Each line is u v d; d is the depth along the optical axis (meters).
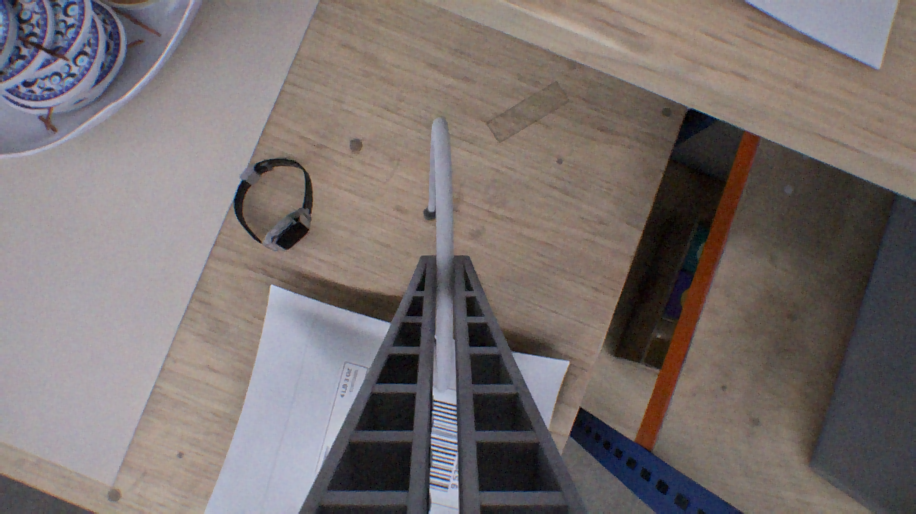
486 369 0.119
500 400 0.106
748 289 0.573
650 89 0.171
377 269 0.608
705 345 0.567
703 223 0.919
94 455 0.580
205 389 0.591
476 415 0.107
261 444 0.527
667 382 0.578
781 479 0.560
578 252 0.617
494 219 0.616
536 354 0.607
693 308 0.585
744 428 0.562
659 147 0.630
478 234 0.615
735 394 0.564
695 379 0.564
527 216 0.618
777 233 0.578
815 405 0.567
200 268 0.599
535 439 0.094
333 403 0.518
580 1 0.157
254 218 0.606
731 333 0.569
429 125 0.621
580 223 0.620
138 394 0.587
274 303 0.562
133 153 0.605
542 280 0.614
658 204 1.010
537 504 0.081
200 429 0.588
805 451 0.563
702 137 0.907
